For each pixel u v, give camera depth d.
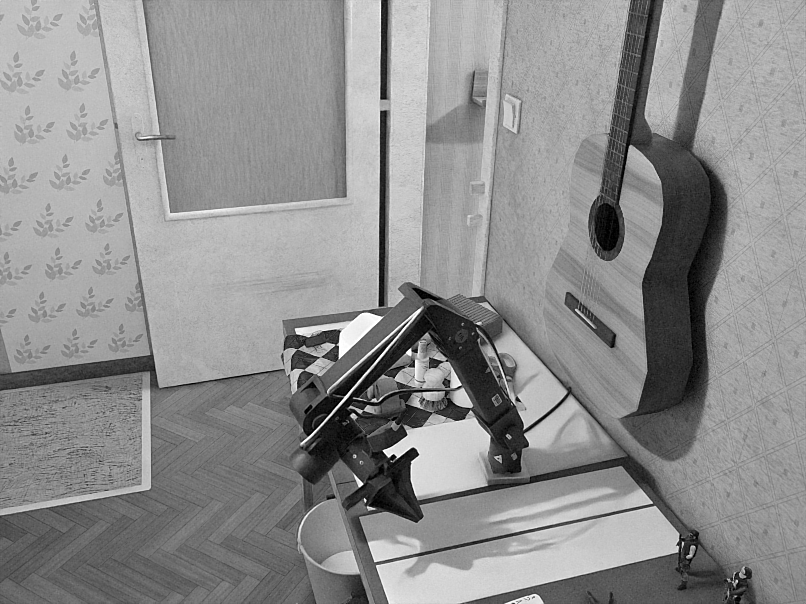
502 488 1.378
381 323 1.152
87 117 2.648
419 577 1.188
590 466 1.439
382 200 3.121
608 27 1.415
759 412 1.148
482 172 2.053
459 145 3.107
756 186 1.099
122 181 2.783
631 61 1.144
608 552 1.243
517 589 1.171
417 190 3.025
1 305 2.865
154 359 3.004
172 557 2.257
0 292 2.841
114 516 2.404
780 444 1.113
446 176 3.155
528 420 1.565
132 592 2.139
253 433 2.799
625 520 1.310
